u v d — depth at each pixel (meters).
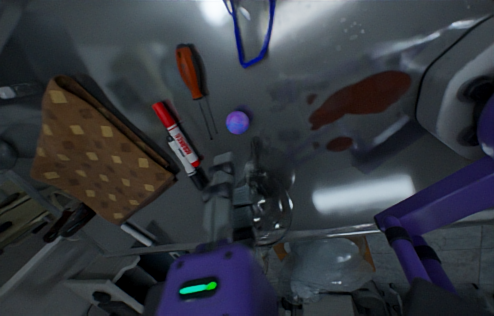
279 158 0.332
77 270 1.182
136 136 0.381
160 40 0.275
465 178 0.196
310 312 2.044
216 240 0.103
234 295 0.074
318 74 0.250
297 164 0.329
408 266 0.185
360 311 2.207
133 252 0.672
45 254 0.698
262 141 0.322
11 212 0.692
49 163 0.428
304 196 0.363
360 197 0.333
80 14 0.283
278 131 0.306
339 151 0.297
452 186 0.202
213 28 0.251
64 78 0.340
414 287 0.076
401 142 0.269
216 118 0.320
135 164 0.395
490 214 0.288
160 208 0.501
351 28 0.218
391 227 0.220
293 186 0.356
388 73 0.230
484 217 0.290
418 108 0.237
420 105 0.232
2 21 0.312
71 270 1.158
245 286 0.077
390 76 0.231
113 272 0.995
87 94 0.353
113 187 0.462
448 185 0.206
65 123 0.362
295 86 0.264
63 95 0.329
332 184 0.333
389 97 0.244
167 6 0.250
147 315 0.094
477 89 0.175
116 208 0.497
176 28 0.262
